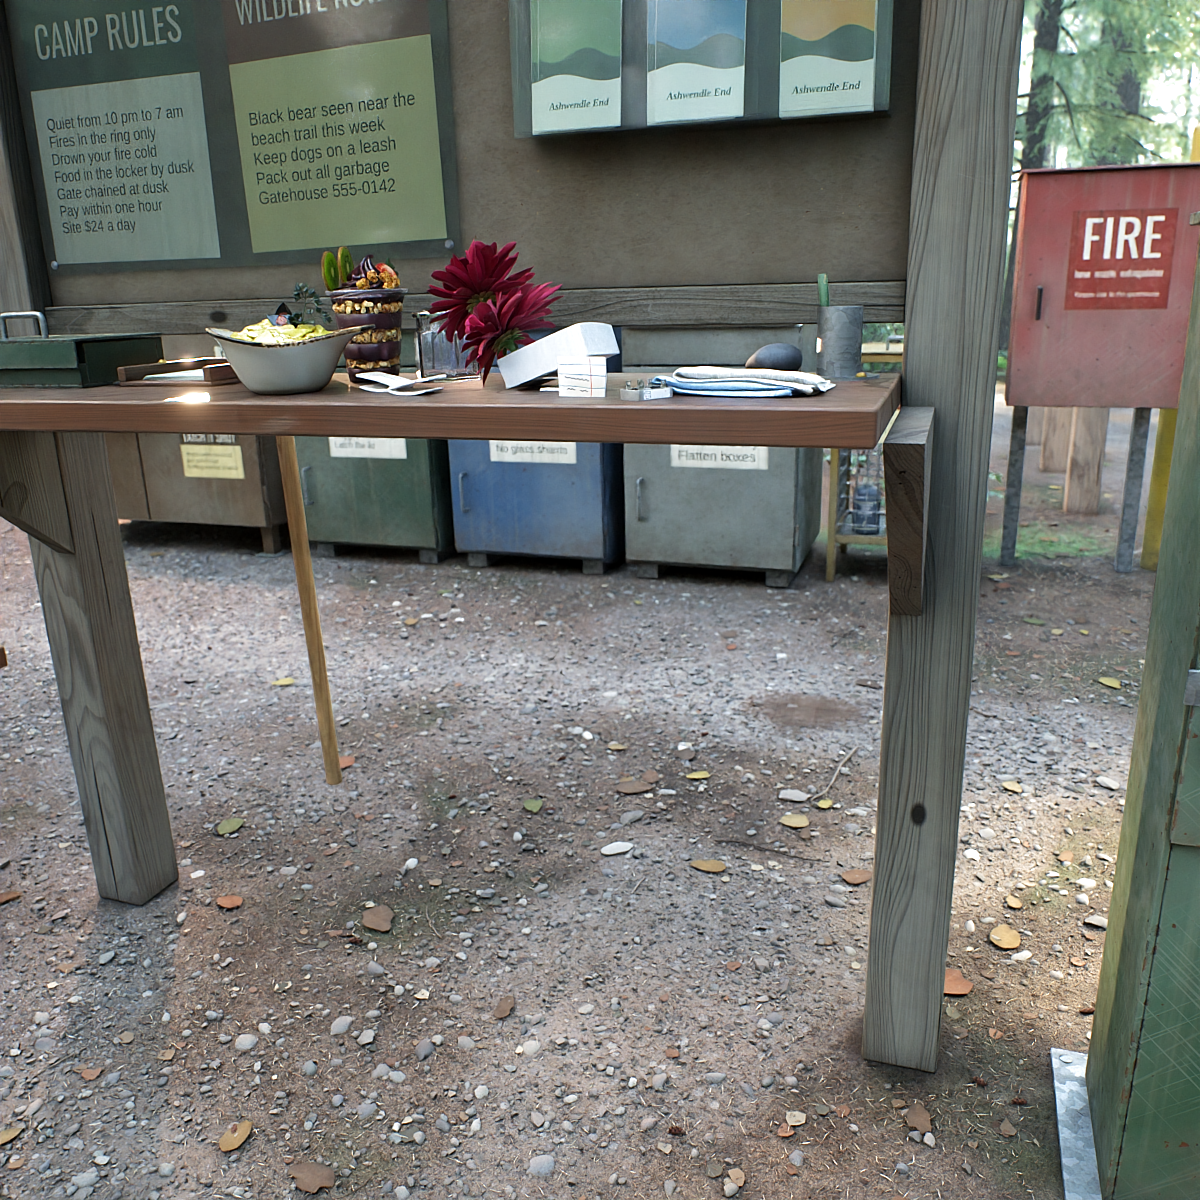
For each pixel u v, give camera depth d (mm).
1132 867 1148
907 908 1307
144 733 1773
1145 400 3238
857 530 3642
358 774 2288
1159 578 1123
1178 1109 1083
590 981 1573
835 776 2203
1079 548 3998
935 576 1175
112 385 1294
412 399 1001
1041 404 3343
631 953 1642
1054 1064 1363
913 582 1117
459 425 960
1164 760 1031
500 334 1054
